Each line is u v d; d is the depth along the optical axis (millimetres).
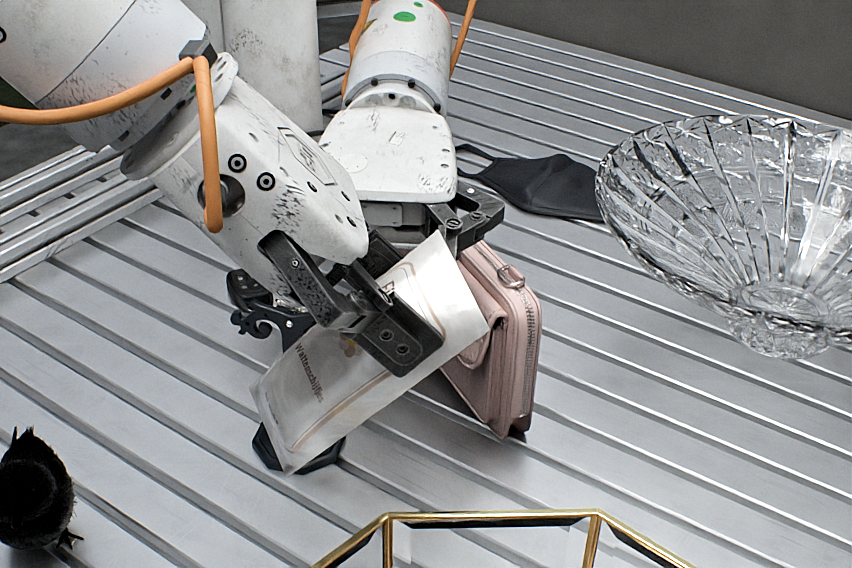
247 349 851
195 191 448
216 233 458
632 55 3851
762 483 727
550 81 1338
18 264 934
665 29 3722
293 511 700
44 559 657
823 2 3333
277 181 451
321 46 3948
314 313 458
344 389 547
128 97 420
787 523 703
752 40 3545
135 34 422
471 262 740
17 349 845
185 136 444
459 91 1304
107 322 879
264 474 733
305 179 470
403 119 721
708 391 814
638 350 858
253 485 720
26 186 1021
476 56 1411
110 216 1011
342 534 684
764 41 3521
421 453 763
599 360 846
